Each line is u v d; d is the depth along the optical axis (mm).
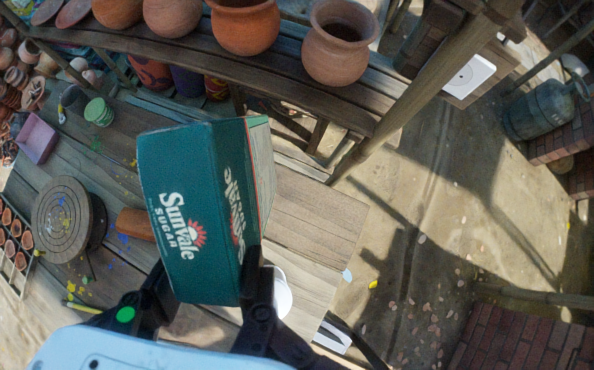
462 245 1131
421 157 1265
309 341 441
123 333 84
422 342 1042
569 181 1071
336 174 506
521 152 1191
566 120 758
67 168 575
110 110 572
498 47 183
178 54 360
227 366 60
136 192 540
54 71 1376
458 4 101
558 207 1063
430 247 1156
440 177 1229
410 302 1104
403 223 1201
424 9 123
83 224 436
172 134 94
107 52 1503
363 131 308
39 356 57
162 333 468
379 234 1203
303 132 1210
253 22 269
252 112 1257
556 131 915
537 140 1096
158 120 574
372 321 1109
